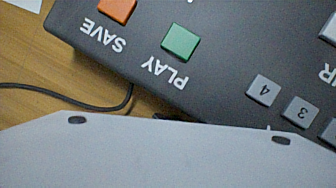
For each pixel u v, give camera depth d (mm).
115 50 127
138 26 126
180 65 126
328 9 120
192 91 126
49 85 179
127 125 76
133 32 126
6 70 181
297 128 124
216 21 123
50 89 179
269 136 79
